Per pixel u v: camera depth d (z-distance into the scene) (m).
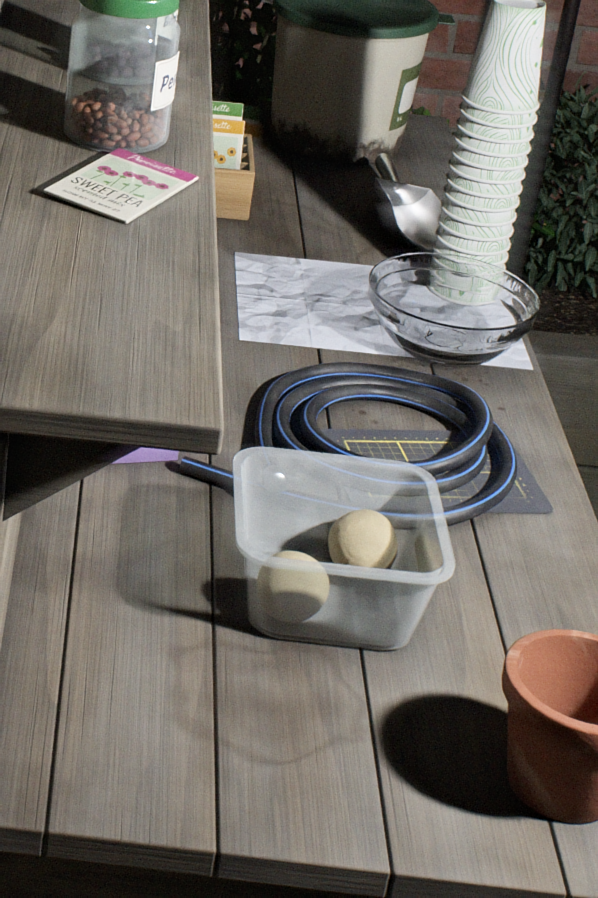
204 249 1.219
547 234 2.995
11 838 1.148
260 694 1.280
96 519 1.471
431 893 1.132
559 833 1.170
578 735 1.127
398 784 1.203
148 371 1.056
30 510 1.477
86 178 1.304
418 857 1.142
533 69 1.772
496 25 1.763
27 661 1.297
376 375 1.712
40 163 1.341
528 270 3.130
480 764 1.227
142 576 1.402
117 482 1.525
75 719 1.242
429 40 3.235
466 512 1.491
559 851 1.156
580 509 1.533
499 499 1.516
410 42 2.168
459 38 3.227
